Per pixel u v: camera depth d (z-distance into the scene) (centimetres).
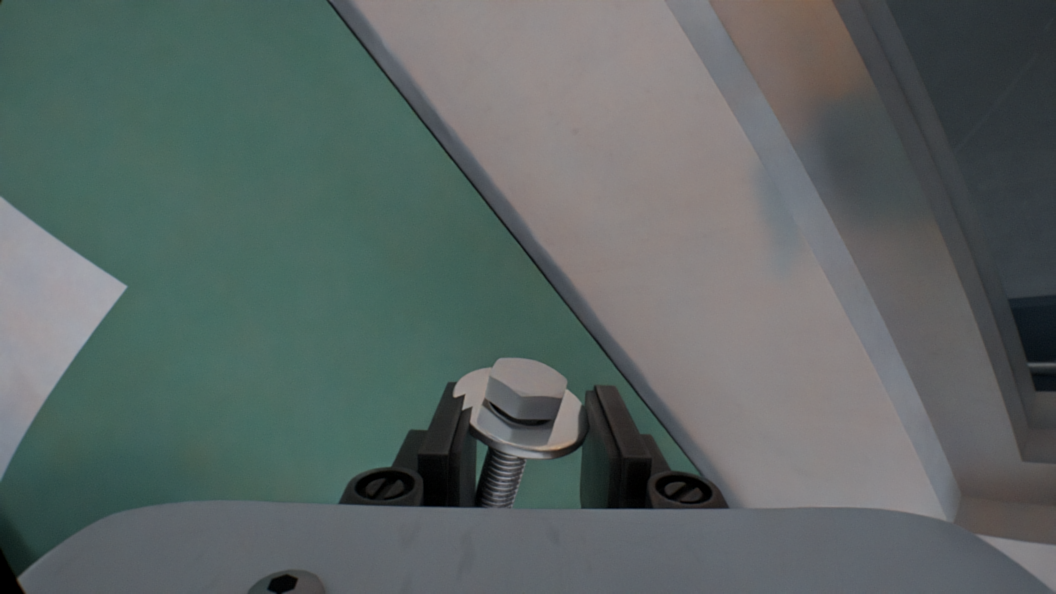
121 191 26.6
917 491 33.7
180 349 27.5
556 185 36.0
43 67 24.5
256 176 30.7
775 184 25.4
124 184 26.7
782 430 39.1
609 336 45.8
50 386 23.7
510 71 31.3
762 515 5.3
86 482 24.1
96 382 25.0
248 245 30.1
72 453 23.9
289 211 31.5
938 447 33.5
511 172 38.2
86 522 23.8
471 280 37.8
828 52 22.4
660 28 23.4
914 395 31.9
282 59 32.1
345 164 33.7
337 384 32.0
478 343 37.5
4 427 22.1
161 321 27.1
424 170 36.7
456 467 9.0
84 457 24.2
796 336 31.4
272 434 29.7
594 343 43.2
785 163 26.1
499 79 32.3
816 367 32.1
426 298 35.8
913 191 24.1
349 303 33.0
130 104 27.1
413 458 10.2
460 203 37.9
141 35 27.6
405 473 8.6
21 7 23.6
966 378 28.9
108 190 26.2
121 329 26.0
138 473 25.6
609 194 33.2
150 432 26.2
